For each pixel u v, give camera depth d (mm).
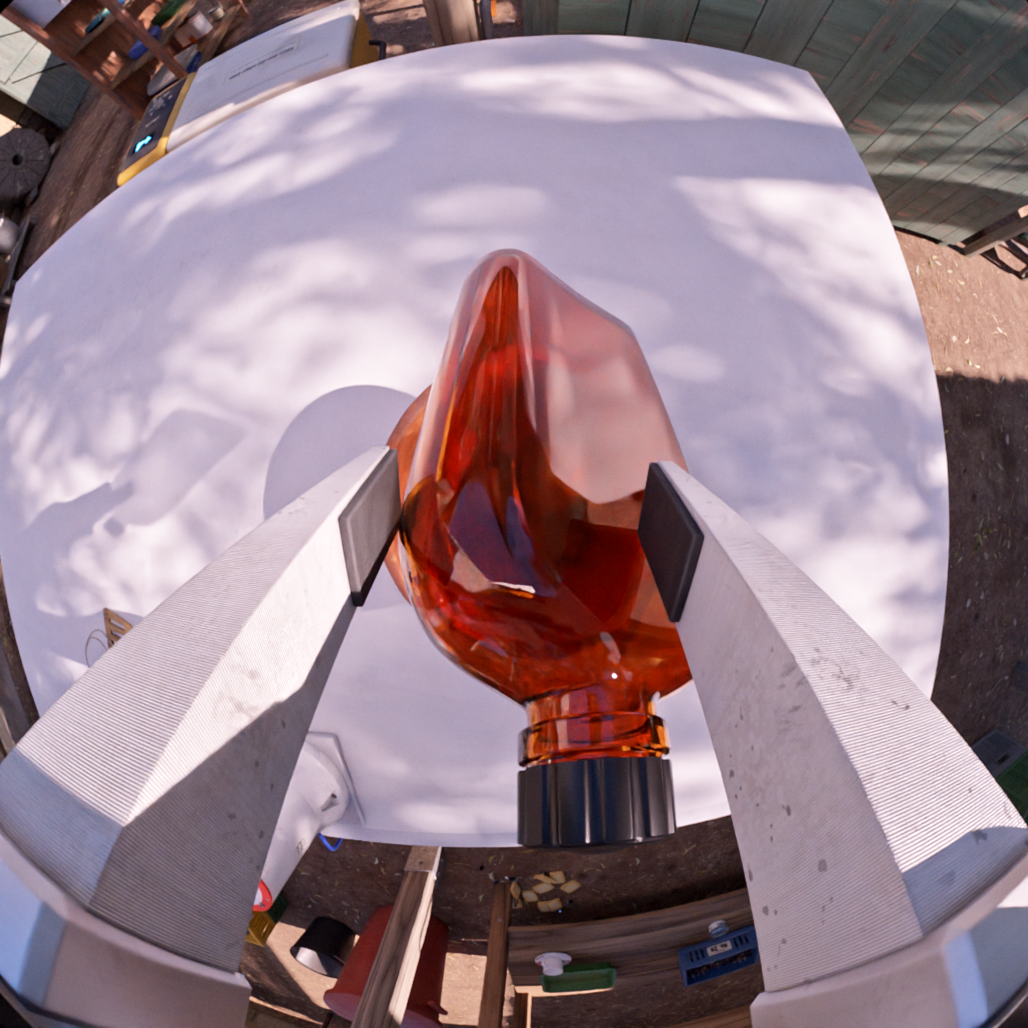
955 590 1154
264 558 54
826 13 259
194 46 847
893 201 853
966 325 1065
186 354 477
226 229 461
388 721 499
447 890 1325
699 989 1362
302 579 57
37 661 546
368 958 1011
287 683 51
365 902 1358
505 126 436
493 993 784
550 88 427
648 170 434
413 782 505
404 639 490
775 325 444
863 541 457
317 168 450
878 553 457
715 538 66
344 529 70
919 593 457
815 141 410
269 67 487
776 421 453
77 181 1167
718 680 60
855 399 445
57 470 504
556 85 426
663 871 1282
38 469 508
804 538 461
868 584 461
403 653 491
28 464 509
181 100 501
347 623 75
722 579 62
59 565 518
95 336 482
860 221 420
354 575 75
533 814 71
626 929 1052
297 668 55
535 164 441
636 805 67
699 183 432
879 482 451
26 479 512
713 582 65
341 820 506
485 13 427
